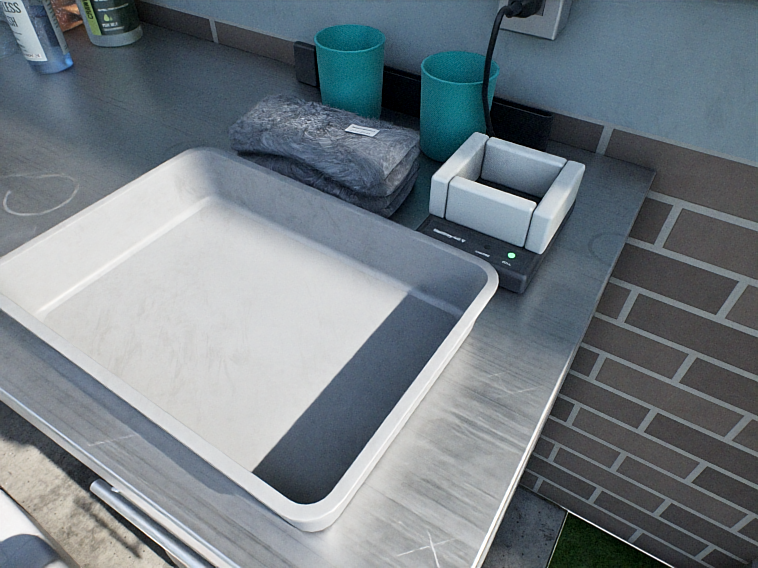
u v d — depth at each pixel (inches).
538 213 18.56
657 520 41.97
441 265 18.14
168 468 14.86
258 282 19.76
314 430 15.57
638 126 24.66
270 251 20.95
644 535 44.13
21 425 53.46
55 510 47.61
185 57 33.75
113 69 32.47
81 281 19.53
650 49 22.71
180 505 14.15
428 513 14.05
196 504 14.17
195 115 28.62
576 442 41.36
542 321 18.69
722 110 22.58
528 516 47.55
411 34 27.96
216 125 27.91
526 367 17.32
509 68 26.27
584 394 37.57
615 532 46.12
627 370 34.10
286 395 16.39
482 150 21.94
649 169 25.33
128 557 44.94
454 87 22.58
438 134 24.47
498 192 19.30
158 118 28.37
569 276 20.26
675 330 30.35
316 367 17.12
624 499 42.57
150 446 15.32
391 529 13.76
